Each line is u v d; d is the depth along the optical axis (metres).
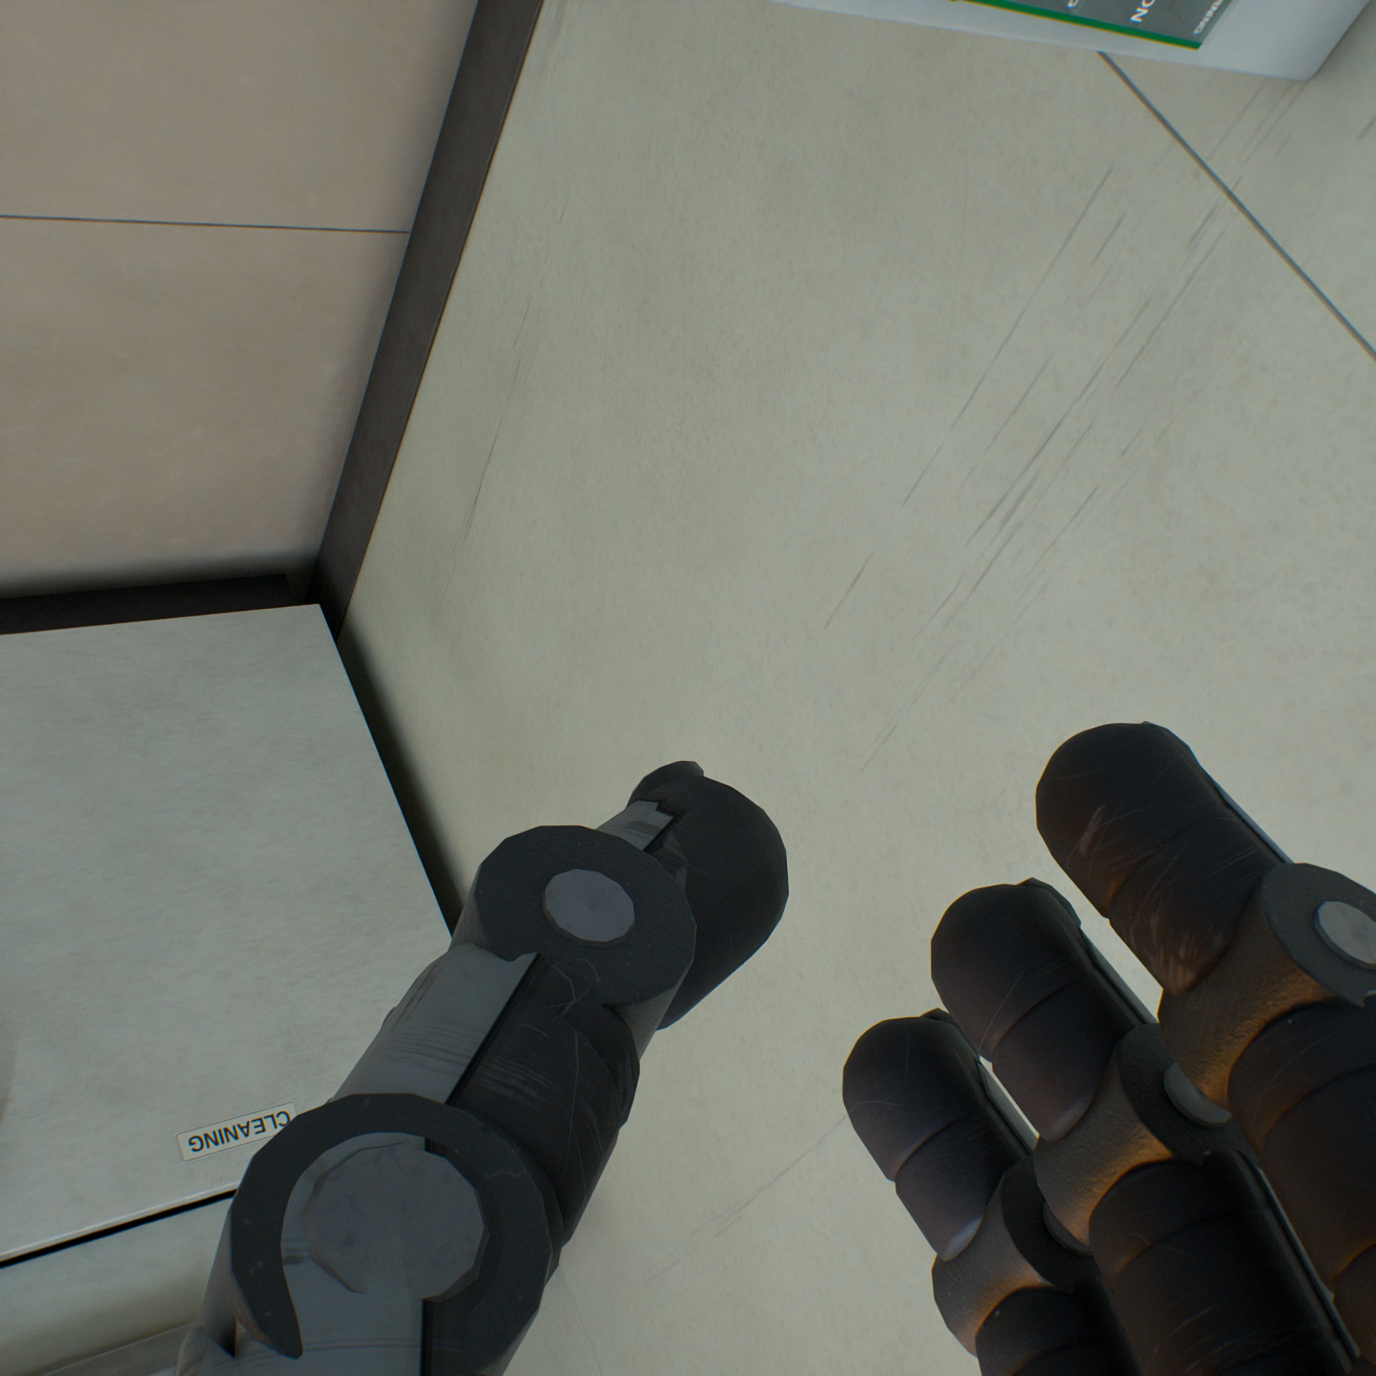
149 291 1.425
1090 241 0.795
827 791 1.051
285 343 1.549
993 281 0.857
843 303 0.968
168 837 1.500
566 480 1.306
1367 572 0.687
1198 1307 0.121
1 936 1.377
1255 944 0.119
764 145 1.015
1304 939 0.118
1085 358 0.808
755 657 1.103
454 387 1.470
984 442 0.879
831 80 0.950
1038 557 0.856
